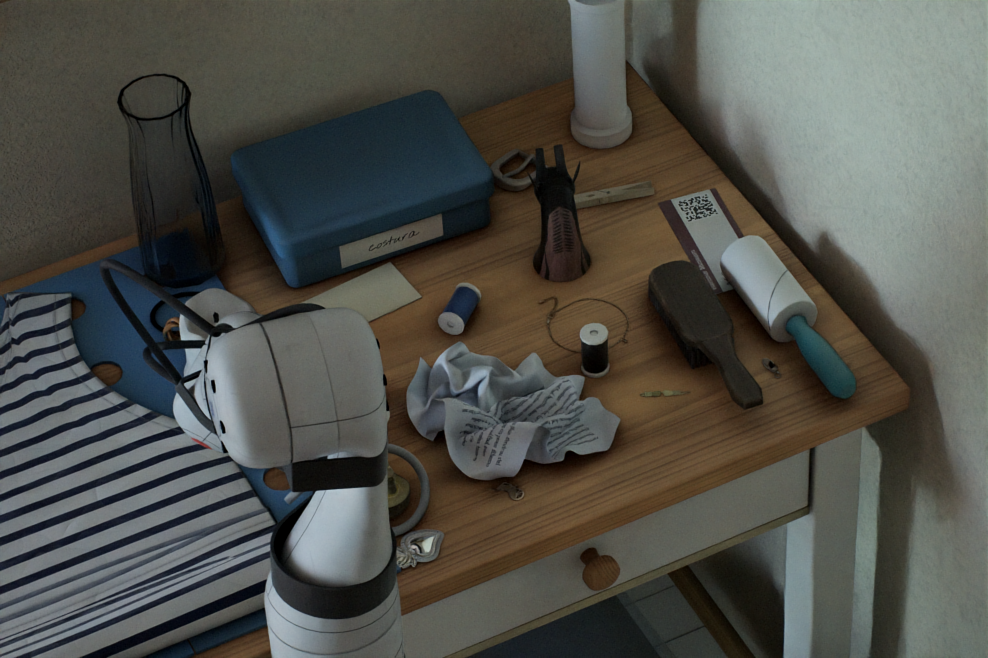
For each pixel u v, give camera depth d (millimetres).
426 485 2436
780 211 2708
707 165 2756
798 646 2790
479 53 2820
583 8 2668
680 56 2803
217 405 1749
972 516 2548
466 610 2493
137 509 2460
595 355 2535
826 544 2667
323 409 1742
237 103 2719
